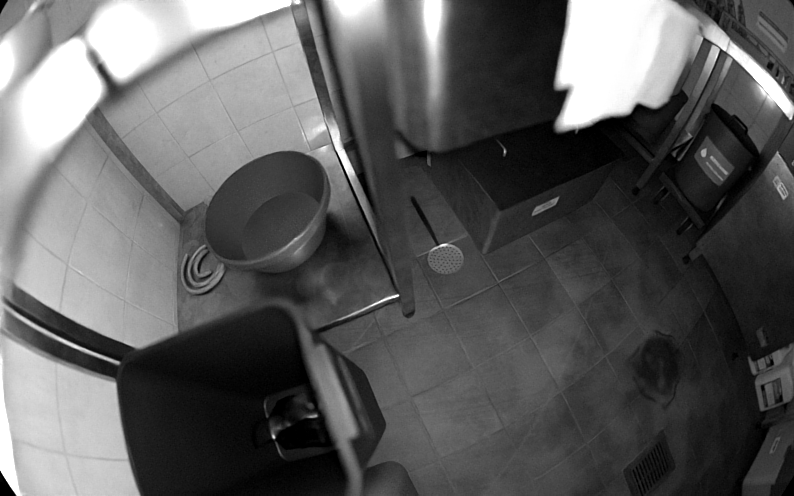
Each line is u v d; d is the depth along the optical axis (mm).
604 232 928
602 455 534
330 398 282
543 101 389
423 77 300
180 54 490
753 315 416
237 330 364
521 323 797
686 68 428
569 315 788
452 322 822
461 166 795
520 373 719
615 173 1081
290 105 794
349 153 1060
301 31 567
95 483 134
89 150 424
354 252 710
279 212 773
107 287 432
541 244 929
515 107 380
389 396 724
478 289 868
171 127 636
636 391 614
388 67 210
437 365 760
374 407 617
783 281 265
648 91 262
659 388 594
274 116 799
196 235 793
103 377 294
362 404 469
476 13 232
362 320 848
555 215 906
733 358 518
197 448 373
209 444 414
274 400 720
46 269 240
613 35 160
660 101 274
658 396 581
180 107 608
